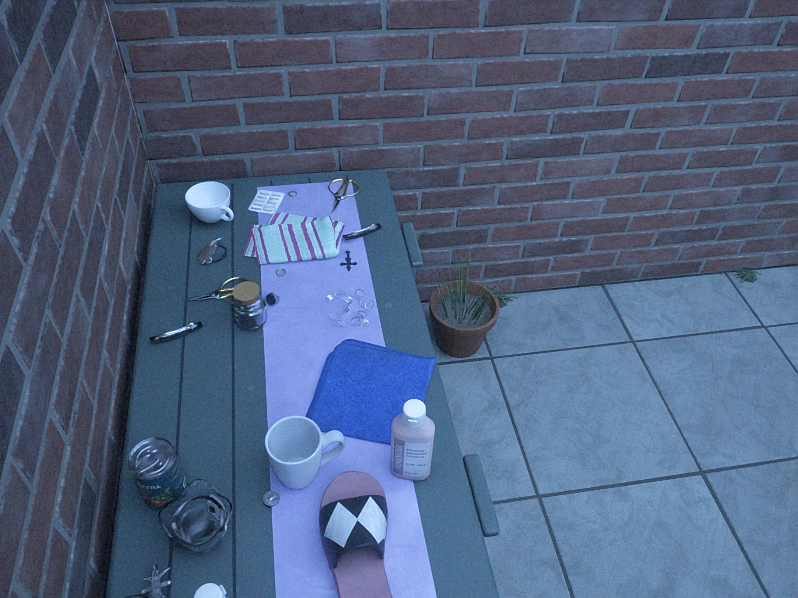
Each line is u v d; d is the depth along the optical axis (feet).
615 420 6.189
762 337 6.978
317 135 5.458
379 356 4.028
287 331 4.164
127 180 4.646
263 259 4.563
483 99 5.490
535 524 5.455
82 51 3.834
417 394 3.845
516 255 6.870
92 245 3.692
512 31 5.103
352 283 4.477
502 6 4.943
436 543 3.268
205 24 4.674
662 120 5.951
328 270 4.554
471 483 3.524
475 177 6.051
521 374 6.517
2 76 2.681
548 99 5.594
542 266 7.057
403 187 5.995
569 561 5.254
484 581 3.149
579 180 6.298
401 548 3.241
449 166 5.926
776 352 6.843
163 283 4.411
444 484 3.489
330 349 4.079
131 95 4.955
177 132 5.236
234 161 5.506
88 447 3.315
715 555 5.335
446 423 3.749
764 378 6.601
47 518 2.714
